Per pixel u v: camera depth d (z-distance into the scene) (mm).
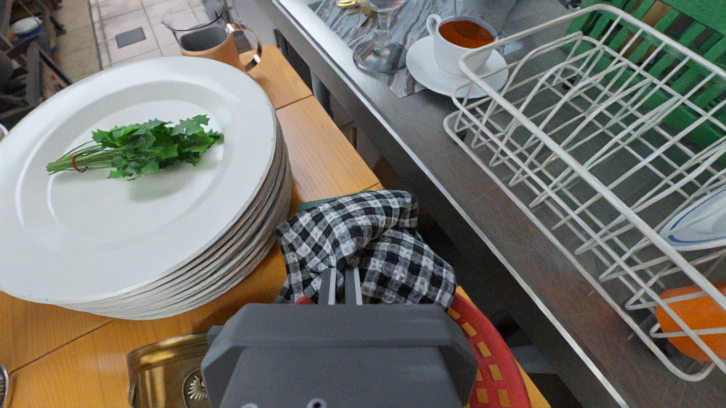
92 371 241
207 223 202
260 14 703
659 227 285
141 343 252
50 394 231
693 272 179
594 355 248
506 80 400
